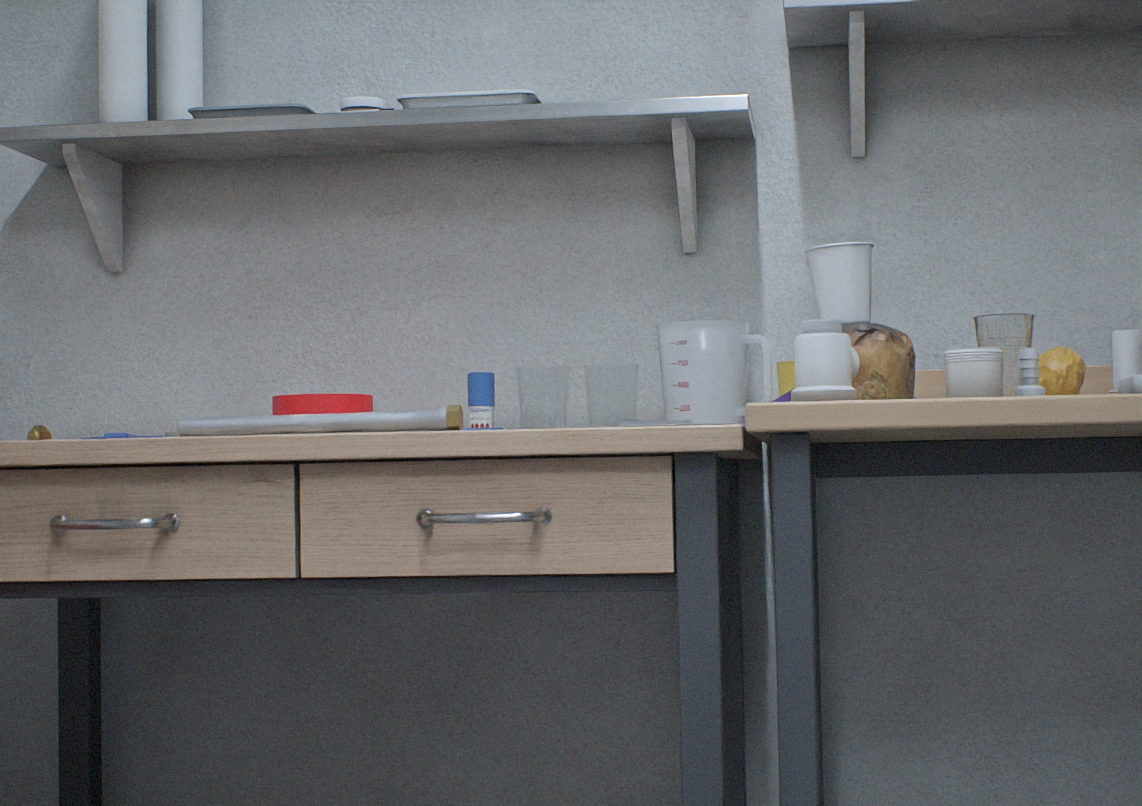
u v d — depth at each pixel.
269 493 2.138
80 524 2.118
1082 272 2.547
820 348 2.059
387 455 2.093
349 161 2.678
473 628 2.629
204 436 2.122
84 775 2.612
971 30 2.525
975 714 2.541
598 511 2.091
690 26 2.626
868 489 2.571
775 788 2.570
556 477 2.099
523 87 2.652
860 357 2.175
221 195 2.699
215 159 2.691
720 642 2.072
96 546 2.161
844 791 2.558
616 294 2.624
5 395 2.727
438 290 2.655
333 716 2.649
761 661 2.579
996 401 1.965
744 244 2.605
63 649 2.623
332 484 2.130
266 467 2.140
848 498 2.573
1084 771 2.521
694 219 2.569
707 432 2.050
